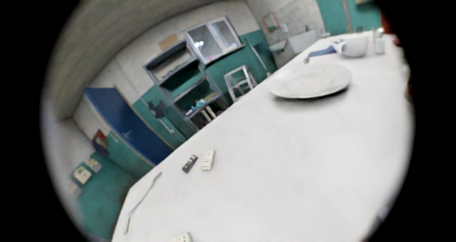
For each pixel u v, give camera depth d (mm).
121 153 1417
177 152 282
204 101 1844
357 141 55
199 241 61
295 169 89
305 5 815
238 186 111
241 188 107
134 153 1577
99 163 920
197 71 1776
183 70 1648
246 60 2144
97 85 892
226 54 1906
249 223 66
